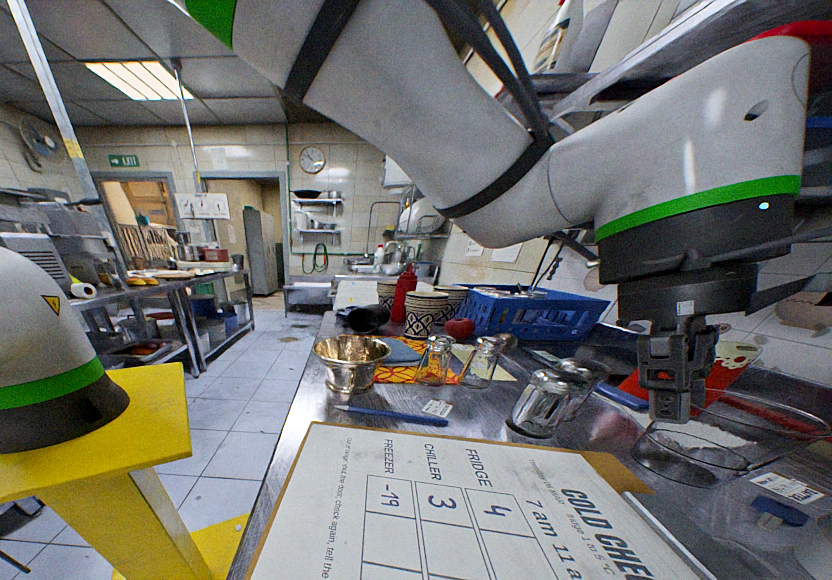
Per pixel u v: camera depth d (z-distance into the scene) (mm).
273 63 217
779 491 253
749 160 188
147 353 1613
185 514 993
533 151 263
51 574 806
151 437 315
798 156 188
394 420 350
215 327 2311
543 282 900
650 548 198
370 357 436
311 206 3392
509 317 632
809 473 275
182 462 1233
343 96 230
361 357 447
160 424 338
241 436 1409
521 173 272
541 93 718
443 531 208
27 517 973
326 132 2977
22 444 286
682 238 212
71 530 931
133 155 3225
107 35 1754
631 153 222
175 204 3479
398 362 515
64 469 268
